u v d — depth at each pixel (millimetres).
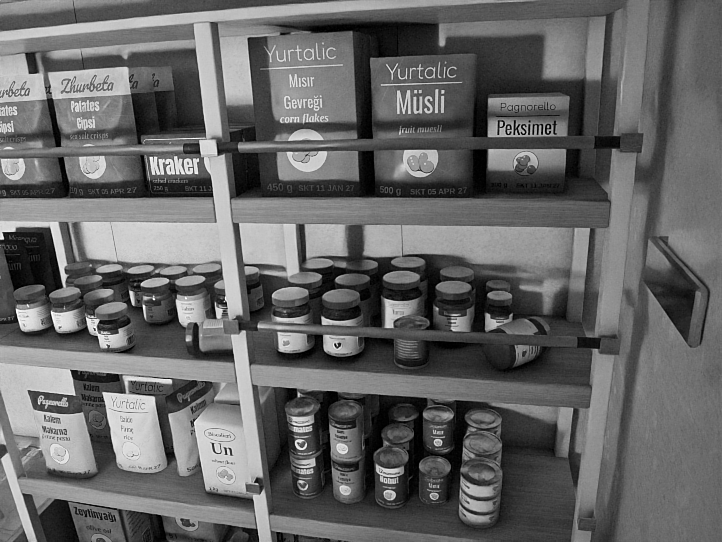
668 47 889
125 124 1116
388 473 1218
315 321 1228
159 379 1431
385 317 1185
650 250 655
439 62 972
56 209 1064
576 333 1214
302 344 1144
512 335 945
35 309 1294
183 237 1438
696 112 547
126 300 1468
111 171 1142
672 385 598
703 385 512
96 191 1158
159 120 1265
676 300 560
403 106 982
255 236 1396
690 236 559
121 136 1123
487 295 1201
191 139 1104
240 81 1278
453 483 1315
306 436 1235
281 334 1137
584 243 1208
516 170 1045
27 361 1206
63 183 1267
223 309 1273
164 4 1256
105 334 1174
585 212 870
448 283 1191
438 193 1013
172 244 1451
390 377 1034
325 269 1294
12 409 1769
